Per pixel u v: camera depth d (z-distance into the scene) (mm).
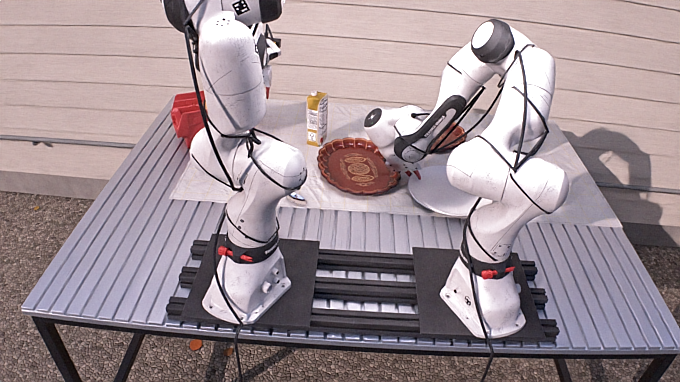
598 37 2123
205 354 2033
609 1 2028
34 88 2441
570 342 1155
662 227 2706
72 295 1175
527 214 997
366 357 2075
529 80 1013
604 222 1550
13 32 2265
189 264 1296
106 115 2514
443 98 1290
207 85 851
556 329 1128
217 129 912
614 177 2540
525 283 1242
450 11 2107
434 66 2260
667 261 2671
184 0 809
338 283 1227
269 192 982
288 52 2266
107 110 2499
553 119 2375
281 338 1142
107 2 2168
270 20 875
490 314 1086
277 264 1150
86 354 1975
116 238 1359
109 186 1559
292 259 1271
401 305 1224
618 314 1235
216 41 796
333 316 1141
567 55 2177
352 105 2138
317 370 2008
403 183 1667
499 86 1079
